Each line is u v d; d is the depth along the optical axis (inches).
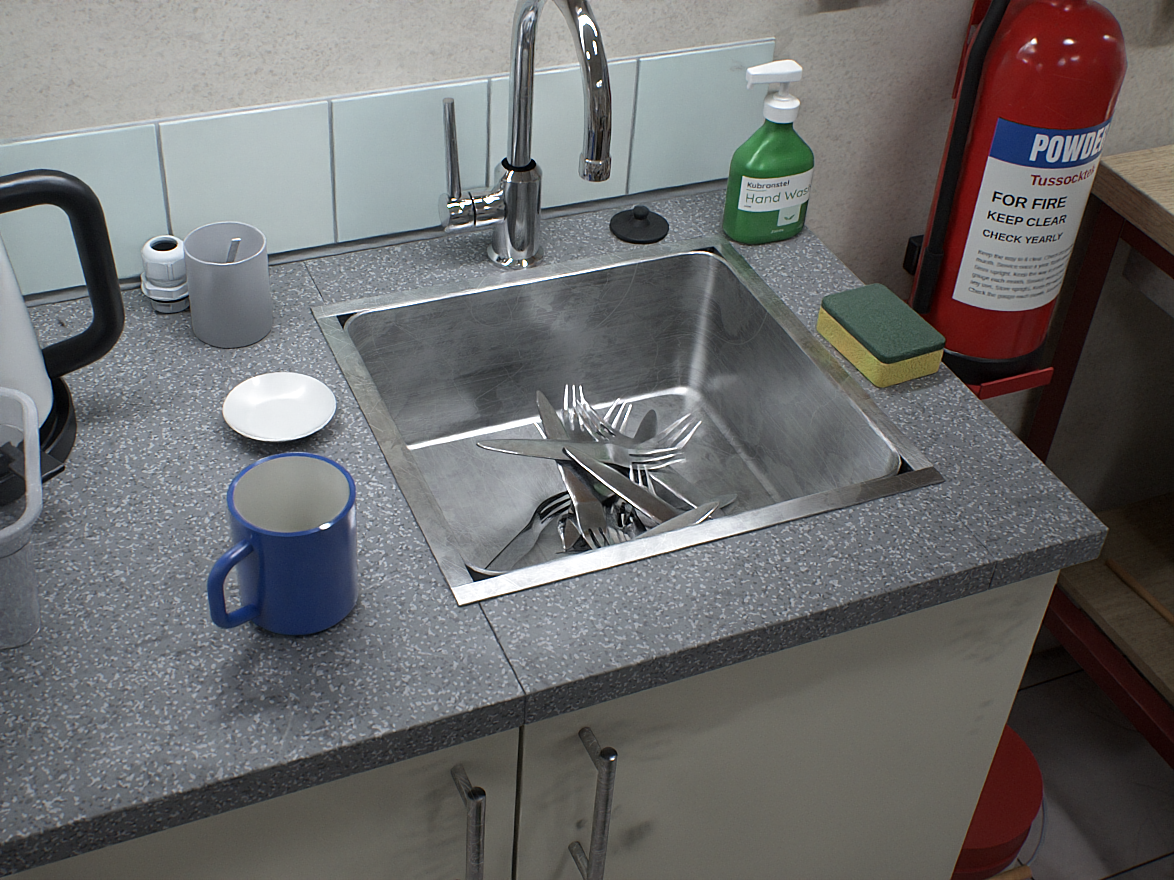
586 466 50.76
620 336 54.74
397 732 36.33
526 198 50.86
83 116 46.79
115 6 45.15
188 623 38.62
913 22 57.56
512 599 39.96
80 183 40.29
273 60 48.17
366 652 38.20
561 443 51.33
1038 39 53.49
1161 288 66.18
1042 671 87.62
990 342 60.52
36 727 35.75
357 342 50.10
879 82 58.66
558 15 51.29
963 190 57.65
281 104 49.02
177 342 47.99
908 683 46.15
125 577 39.77
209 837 37.42
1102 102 54.54
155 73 46.88
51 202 40.01
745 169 52.79
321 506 39.32
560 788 42.15
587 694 38.42
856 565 41.76
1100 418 77.93
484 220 50.93
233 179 49.77
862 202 62.12
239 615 37.46
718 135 56.67
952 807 52.15
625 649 38.80
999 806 68.82
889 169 61.61
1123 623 74.26
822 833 49.61
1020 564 42.83
